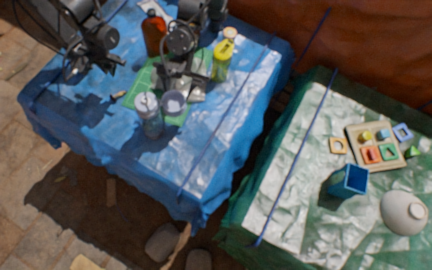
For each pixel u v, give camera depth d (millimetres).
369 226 919
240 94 1043
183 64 711
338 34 1110
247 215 917
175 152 946
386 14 939
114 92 1024
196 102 1023
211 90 1044
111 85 1035
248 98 1038
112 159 982
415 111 1092
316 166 990
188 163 934
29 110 1038
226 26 1164
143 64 1072
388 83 1184
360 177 904
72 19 688
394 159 1002
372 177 983
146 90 1030
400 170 998
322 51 1191
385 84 1195
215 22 1094
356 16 1013
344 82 1129
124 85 1037
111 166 1077
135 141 955
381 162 994
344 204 943
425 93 1147
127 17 1160
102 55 817
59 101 1001
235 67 1087
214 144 964
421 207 874
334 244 894
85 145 1033
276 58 1112
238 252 1191
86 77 1043
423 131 1060
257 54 1116
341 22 1064
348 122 1062
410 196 908
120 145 948
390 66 1105
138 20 1156
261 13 1218
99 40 721
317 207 936
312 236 900
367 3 939
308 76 1166
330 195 953
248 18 1260
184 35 666
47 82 1016
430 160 1017
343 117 1069
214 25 1110
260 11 1211
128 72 1059
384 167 979
